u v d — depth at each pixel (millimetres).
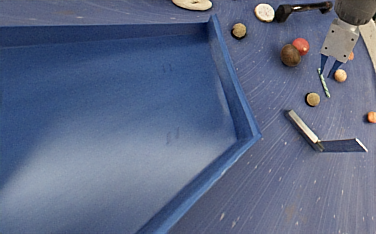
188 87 266
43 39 242
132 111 236
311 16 779
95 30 247
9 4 264
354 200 359
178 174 229
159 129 235
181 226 223
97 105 232
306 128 357
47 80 234
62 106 227
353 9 295
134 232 211
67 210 206
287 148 314
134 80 249
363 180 399
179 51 287
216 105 273
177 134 238
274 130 319
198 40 315
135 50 266
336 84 606
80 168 214
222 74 280
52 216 204
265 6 550
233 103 259
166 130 237
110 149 221
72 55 248
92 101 232
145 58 265
